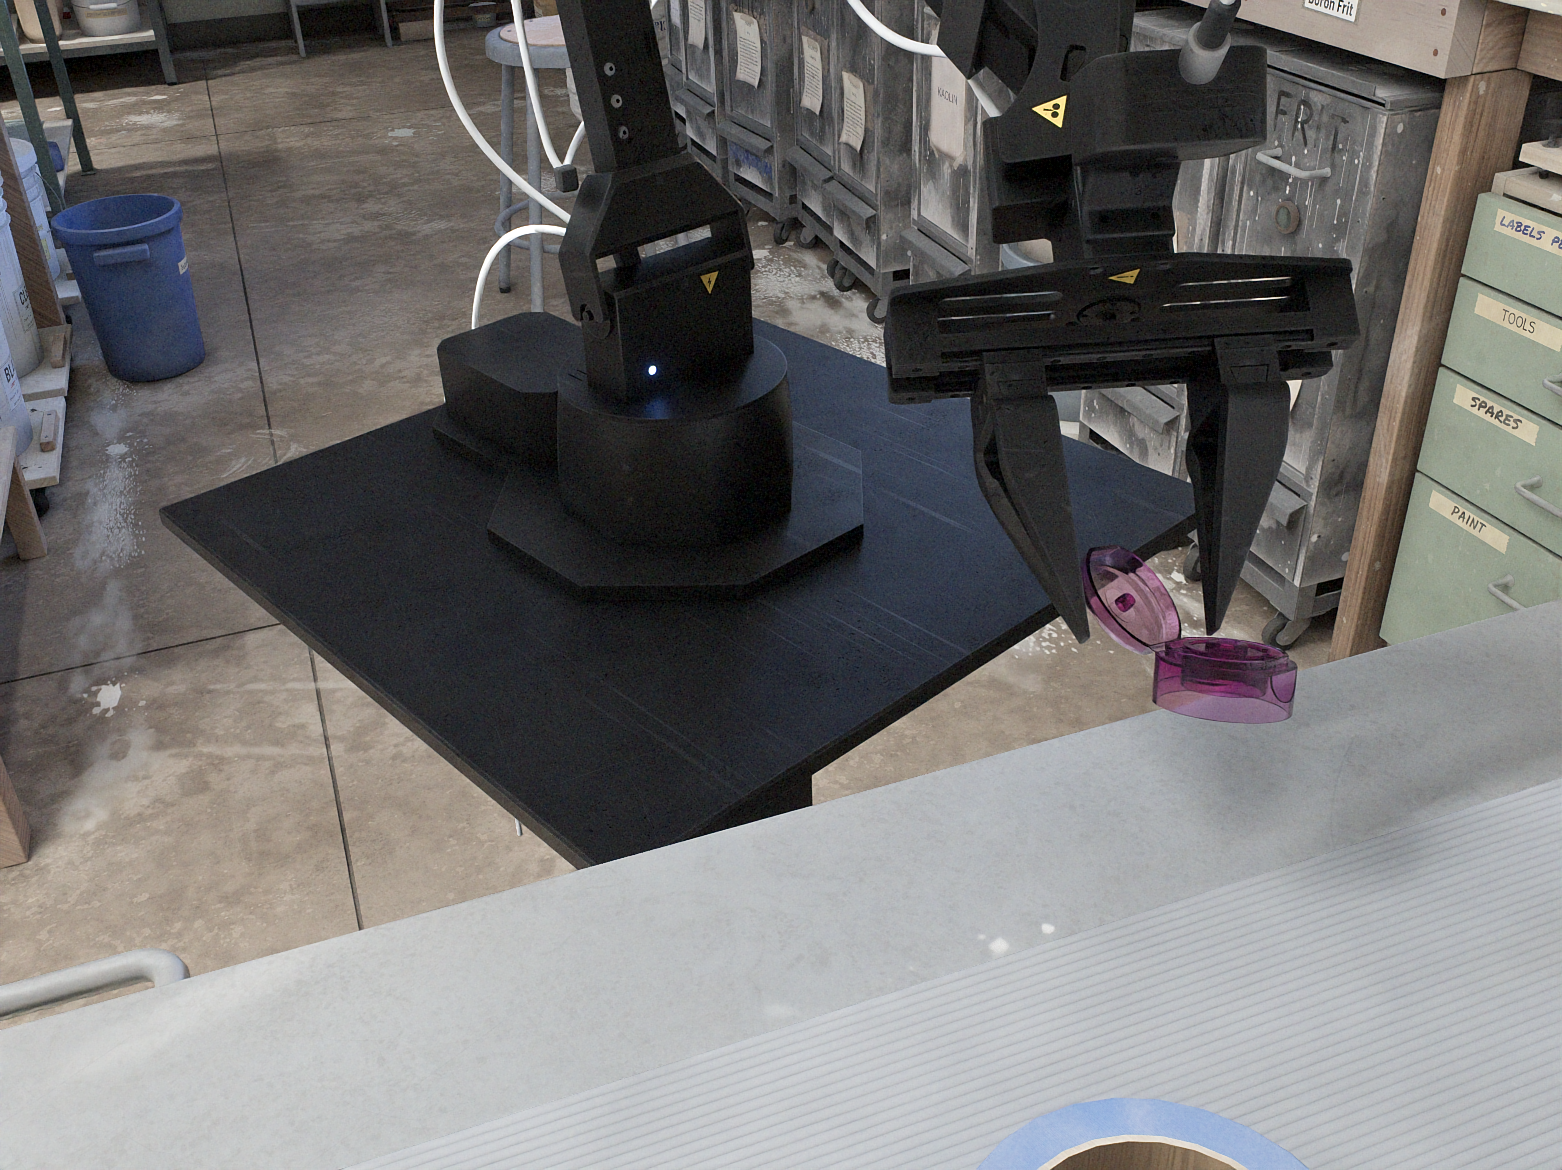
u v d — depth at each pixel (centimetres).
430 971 47.7
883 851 51.8
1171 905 48.5
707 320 76.4
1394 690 58.7
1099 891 49.8
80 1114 43.4
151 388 299.7
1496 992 44.9
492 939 48.8
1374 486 188.6
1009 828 52.6
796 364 98.3
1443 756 55.2
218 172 431.2
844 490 81.2
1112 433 235.8
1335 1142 40.6
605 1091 42.9
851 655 69.3
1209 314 49.7
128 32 520.6
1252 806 53.1
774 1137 41.4
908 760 190.4
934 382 49.3
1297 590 199.7
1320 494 191.7
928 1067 43.3
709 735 64.5
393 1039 45.4
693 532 76.3
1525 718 56.9
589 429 75.0
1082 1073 42.9
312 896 172.8
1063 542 45.7
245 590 77.5
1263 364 46.4
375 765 193.2
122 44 515.3
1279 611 207.0
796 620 72.0
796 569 75.6
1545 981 45.2
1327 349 47.7
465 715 66.3
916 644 69.9
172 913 171.1
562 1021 45.7
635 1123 41.9
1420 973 45.7
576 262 71.9
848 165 313.7
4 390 248.7
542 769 62.8
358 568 77.6
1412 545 189.0
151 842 181.8
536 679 68.5
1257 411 45.4
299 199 406.0
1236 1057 43.2
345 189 412.6
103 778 192.8
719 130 365.5
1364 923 47.5
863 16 62.9
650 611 73.1
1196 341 47.1
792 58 338.1
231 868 177.3
